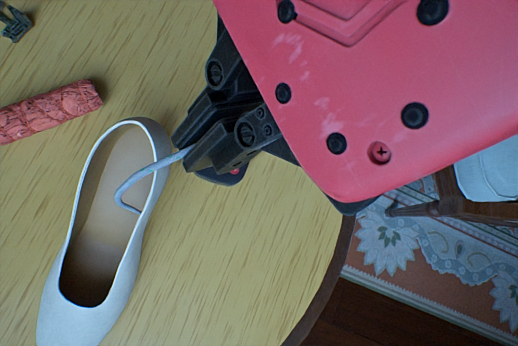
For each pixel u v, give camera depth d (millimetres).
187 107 413
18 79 376
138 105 401
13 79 375
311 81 81
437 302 1098
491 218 765
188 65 422
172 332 370
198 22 434
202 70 425
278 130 112
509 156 729
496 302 1147
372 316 1045
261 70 91
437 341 1080
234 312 388
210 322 381
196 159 145
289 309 402
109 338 356
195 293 382
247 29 90
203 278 386
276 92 89
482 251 1169
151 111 403
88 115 386
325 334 1003
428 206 900
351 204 109
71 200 369
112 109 393
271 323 395
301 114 86
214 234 397
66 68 389
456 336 1098
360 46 70
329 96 79
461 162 776
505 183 727
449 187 820
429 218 1143
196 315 378
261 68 91
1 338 336
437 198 1164
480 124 61
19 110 341
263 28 86
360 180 80
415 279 1093
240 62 118
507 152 730
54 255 357
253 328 390
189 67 422
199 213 397
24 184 361
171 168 398
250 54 92
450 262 1133
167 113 407
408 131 70
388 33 66
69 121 381
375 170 77
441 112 64
